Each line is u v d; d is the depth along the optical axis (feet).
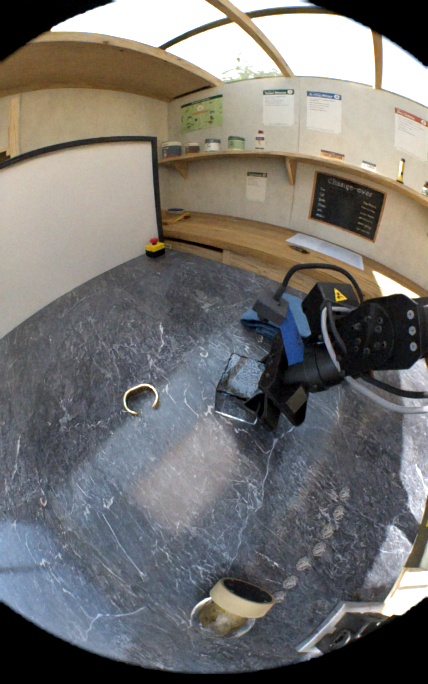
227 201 4.147
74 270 2.065
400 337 0.312
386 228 2.284
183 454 0.881
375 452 0.762
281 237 3.013
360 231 2.677
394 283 2.079
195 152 3.337
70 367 1.255
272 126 2.350
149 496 0.699
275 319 0.644
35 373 1.174
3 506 0.357
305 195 3.001
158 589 0.305
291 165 2.527
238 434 0.966
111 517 0.580
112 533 0.513
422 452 0.628
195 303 1.847
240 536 0.556
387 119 0.876
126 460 0.828
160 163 3.883
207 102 2.489
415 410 0.276
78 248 1.975
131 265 2.569
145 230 2.692
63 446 0.815
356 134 1.532
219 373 1.270
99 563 0.356
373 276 2.140
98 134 2.373
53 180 1.246
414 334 0.269
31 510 0.445
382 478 0.624
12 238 1.191
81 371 1.236
